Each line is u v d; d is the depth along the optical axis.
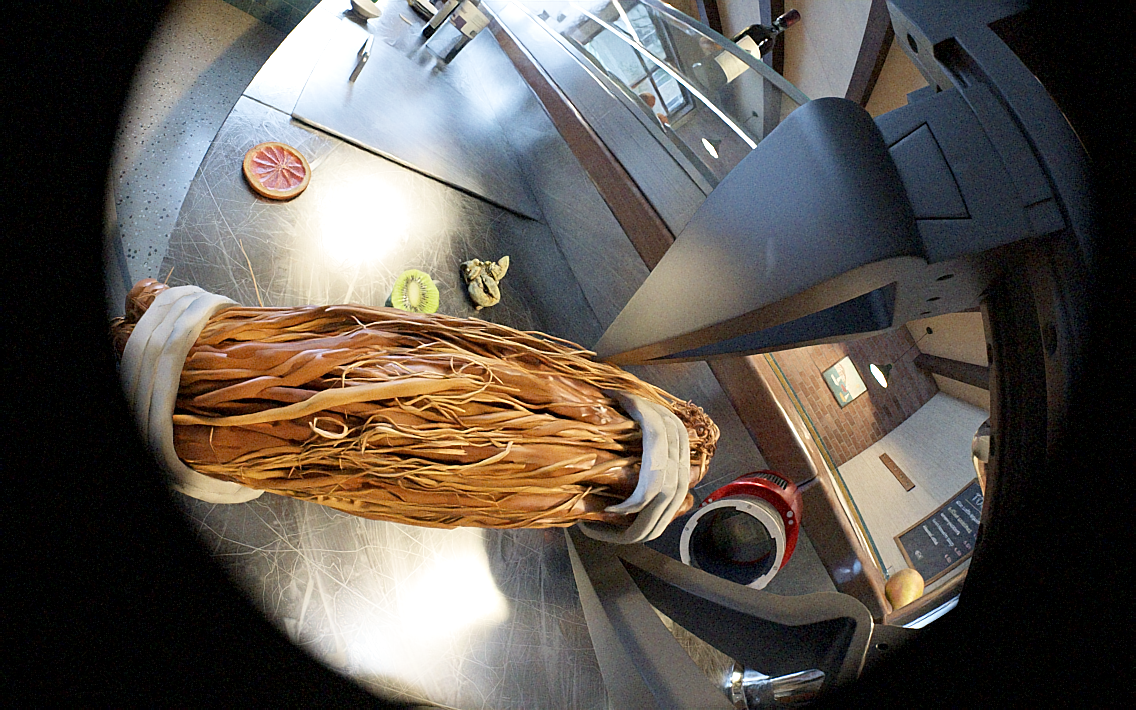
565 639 0.098
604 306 0.481
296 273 0.136
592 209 0.527
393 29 0.483
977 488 0.720
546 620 0.104
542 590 0.122
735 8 1.988
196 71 0.465
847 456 2.397
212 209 0.092
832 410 2.645
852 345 2.710
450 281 0.265
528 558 0.137
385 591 0.066
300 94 0.190
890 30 0.842
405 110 0.353
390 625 0.053
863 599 0.123
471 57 0.891
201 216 0.083
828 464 2.481
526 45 0.565
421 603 0.073
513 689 0.052
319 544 0.061
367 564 0.071
